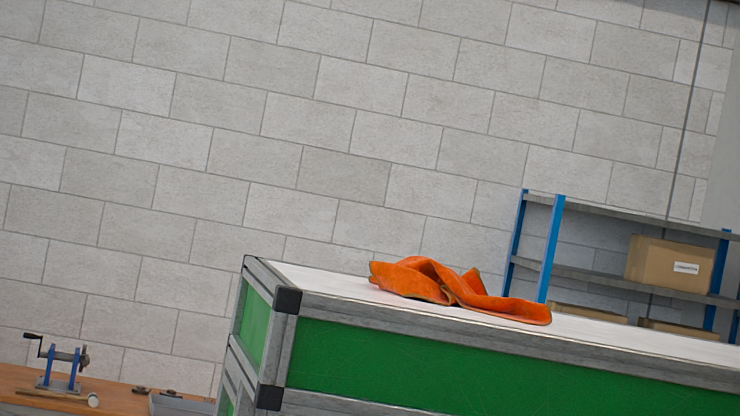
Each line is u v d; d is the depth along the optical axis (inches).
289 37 272.29
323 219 274.77
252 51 271.38
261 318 81.35
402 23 275.36
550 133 280.61
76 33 266.45
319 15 272.95
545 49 279.73
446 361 75.15
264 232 273.21
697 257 265.11
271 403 73.41
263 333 79.38
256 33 271.34
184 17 269.23
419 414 74.57
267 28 271.61
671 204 284.89
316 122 273.76
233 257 272.55
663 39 283.16
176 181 270.34
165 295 270.97
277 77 272.29
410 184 276.96
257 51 271.52
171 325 271.38
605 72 281.71
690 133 284.82
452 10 276.69
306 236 274.43
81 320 268.87
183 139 270.19
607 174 282.68
